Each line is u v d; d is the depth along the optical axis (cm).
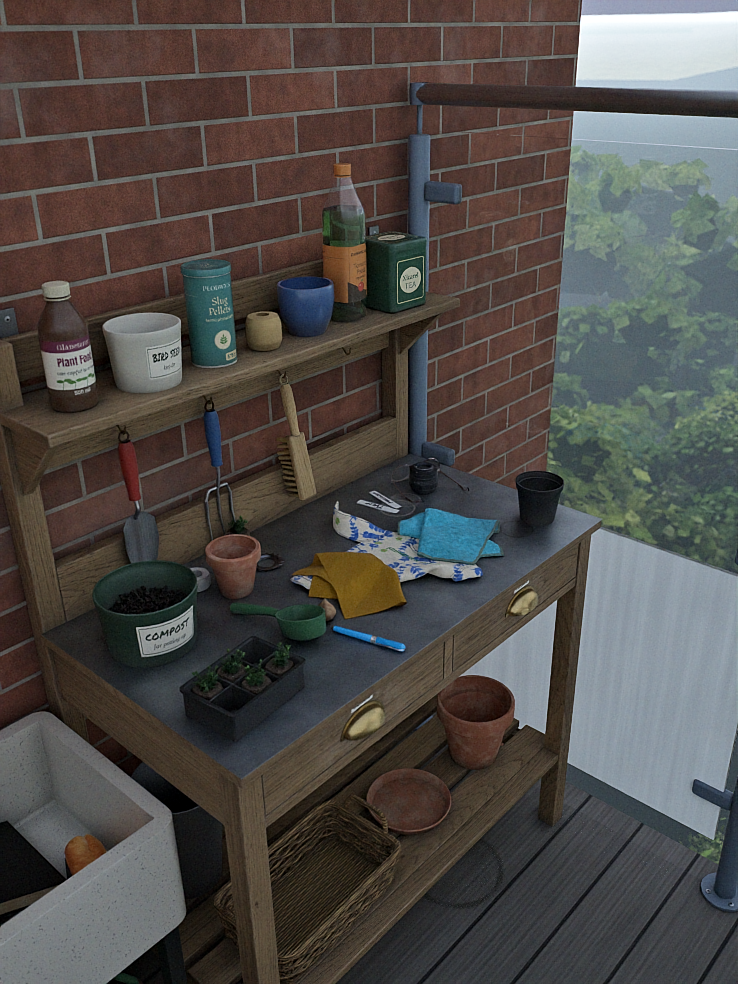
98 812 158.6
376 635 157.7
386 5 184.2
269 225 178.0
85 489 163.8
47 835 164.4
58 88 139.3
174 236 162.5
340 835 195.5
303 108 175.9
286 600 167.9
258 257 178.3
